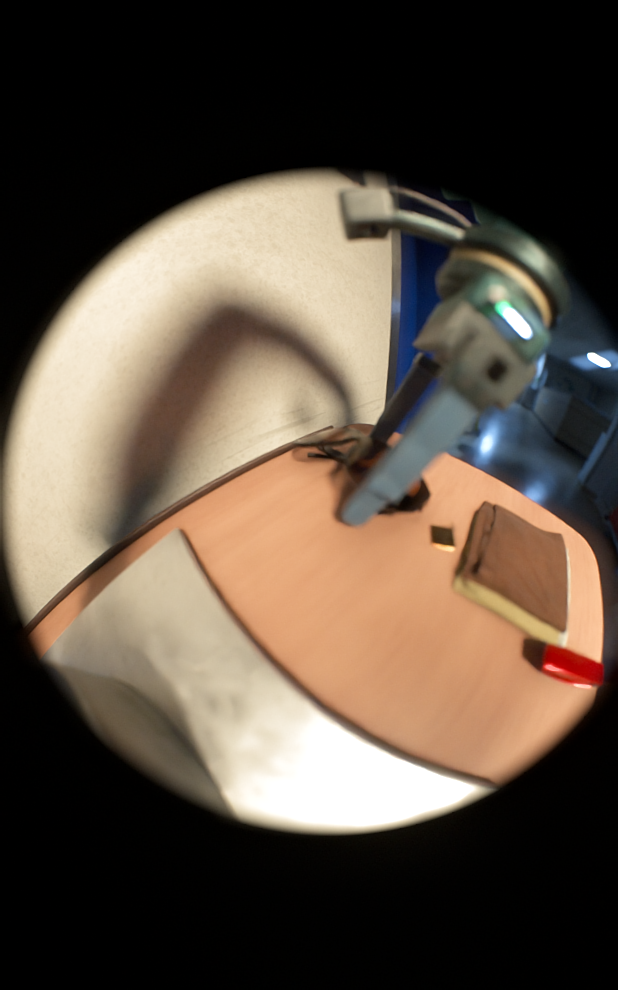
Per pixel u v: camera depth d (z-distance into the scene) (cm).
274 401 23.9
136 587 8.8
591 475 104.3
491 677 5.6
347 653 8.0
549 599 6.7
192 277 7.9
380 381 38.4
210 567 11.7
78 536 10.1
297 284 15.3
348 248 14.3
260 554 12.6
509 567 9.1
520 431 252.4
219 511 15.7
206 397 17.1
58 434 5.8
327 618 9.5
